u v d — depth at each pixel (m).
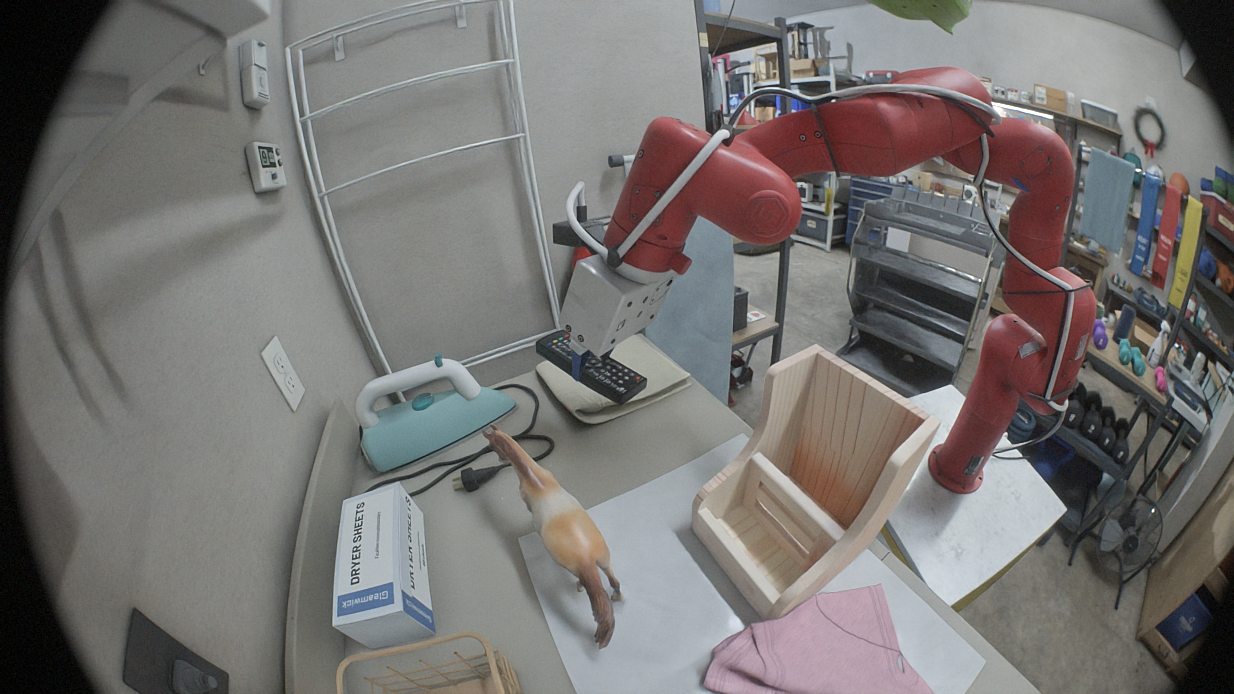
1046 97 1.248
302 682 0.170
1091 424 0.695
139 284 0.136
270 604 0.220
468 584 0.365
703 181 0.276
